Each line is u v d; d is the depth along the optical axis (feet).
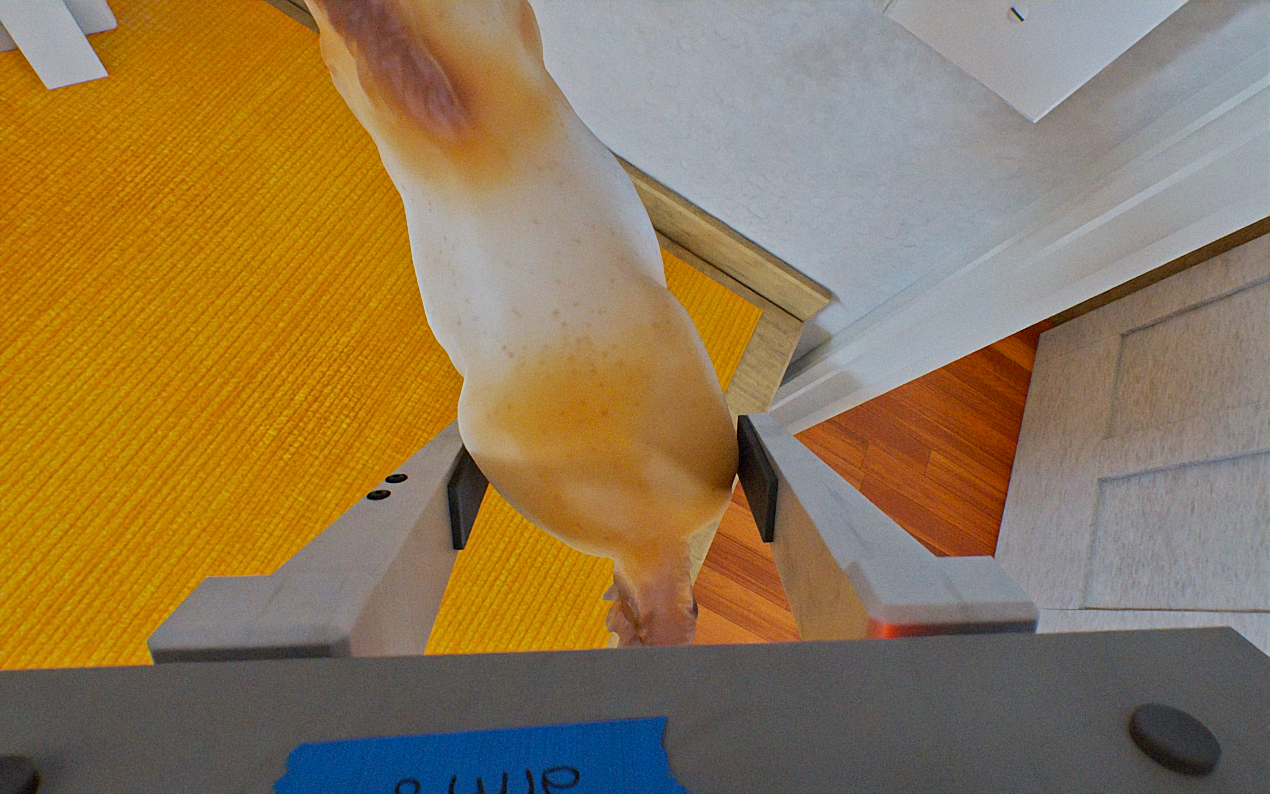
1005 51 0.741
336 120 1.261
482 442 0.387
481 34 0.362
